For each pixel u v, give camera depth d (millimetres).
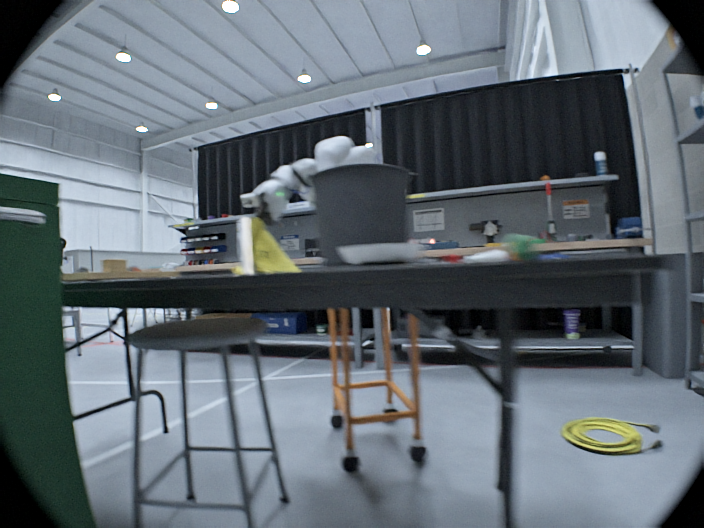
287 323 3081
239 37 12406
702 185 2079
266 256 927
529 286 439
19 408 545
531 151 2902
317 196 932
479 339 2486
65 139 16252
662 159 2635
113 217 19063
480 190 2663
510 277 447
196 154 24709
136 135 20351
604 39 3680
